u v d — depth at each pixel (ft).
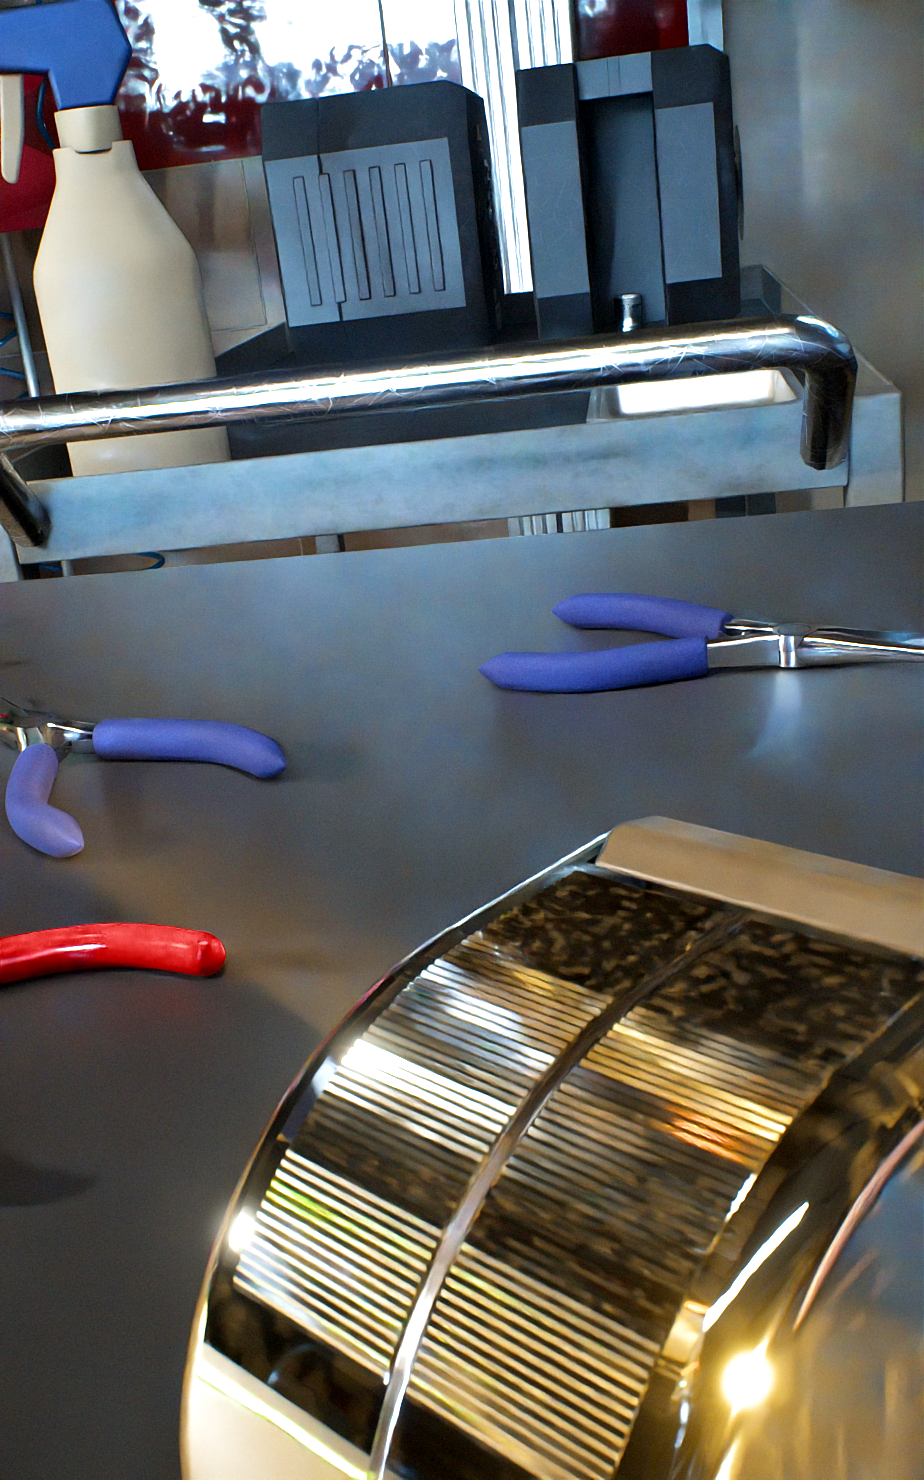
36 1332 0.677
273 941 1.002
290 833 1.166
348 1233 0.350
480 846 1.102
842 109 9.601
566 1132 0.338
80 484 2.649
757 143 9.727
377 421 3.489
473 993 0.385
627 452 2.526
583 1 8.774
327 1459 0.339
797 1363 0.299
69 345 2.679
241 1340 0.362
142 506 2.652
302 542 10.158
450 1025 0.377
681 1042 0.350
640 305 4.549
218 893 1.081
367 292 4.324
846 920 0.390
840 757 1.175
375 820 1.170
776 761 1.183
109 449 2.742
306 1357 0.347
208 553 10.258
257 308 9.620
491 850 1.093
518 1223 0.328
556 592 1.714
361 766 1.281
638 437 2.515
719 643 1.377
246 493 2.623
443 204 4.220
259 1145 0.381
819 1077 0.330
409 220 4.239
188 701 1.504
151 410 2.349
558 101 4.123
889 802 1.088
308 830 1.167
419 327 4.380
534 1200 0.330
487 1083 0.357
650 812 1.122
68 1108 0.844
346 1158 0.362
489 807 1.167
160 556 9.799
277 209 4.272
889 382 2.541
